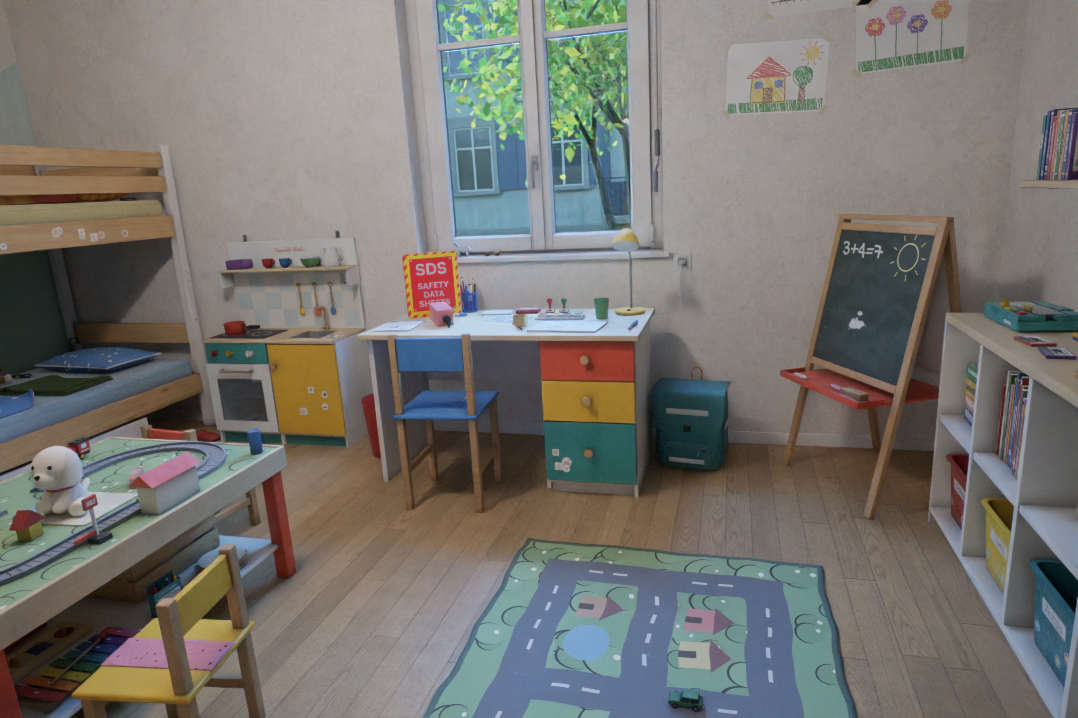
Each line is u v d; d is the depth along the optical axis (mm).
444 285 3384
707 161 3206
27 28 3985
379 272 3784
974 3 2796
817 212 3138
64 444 3313
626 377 2794
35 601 1539
